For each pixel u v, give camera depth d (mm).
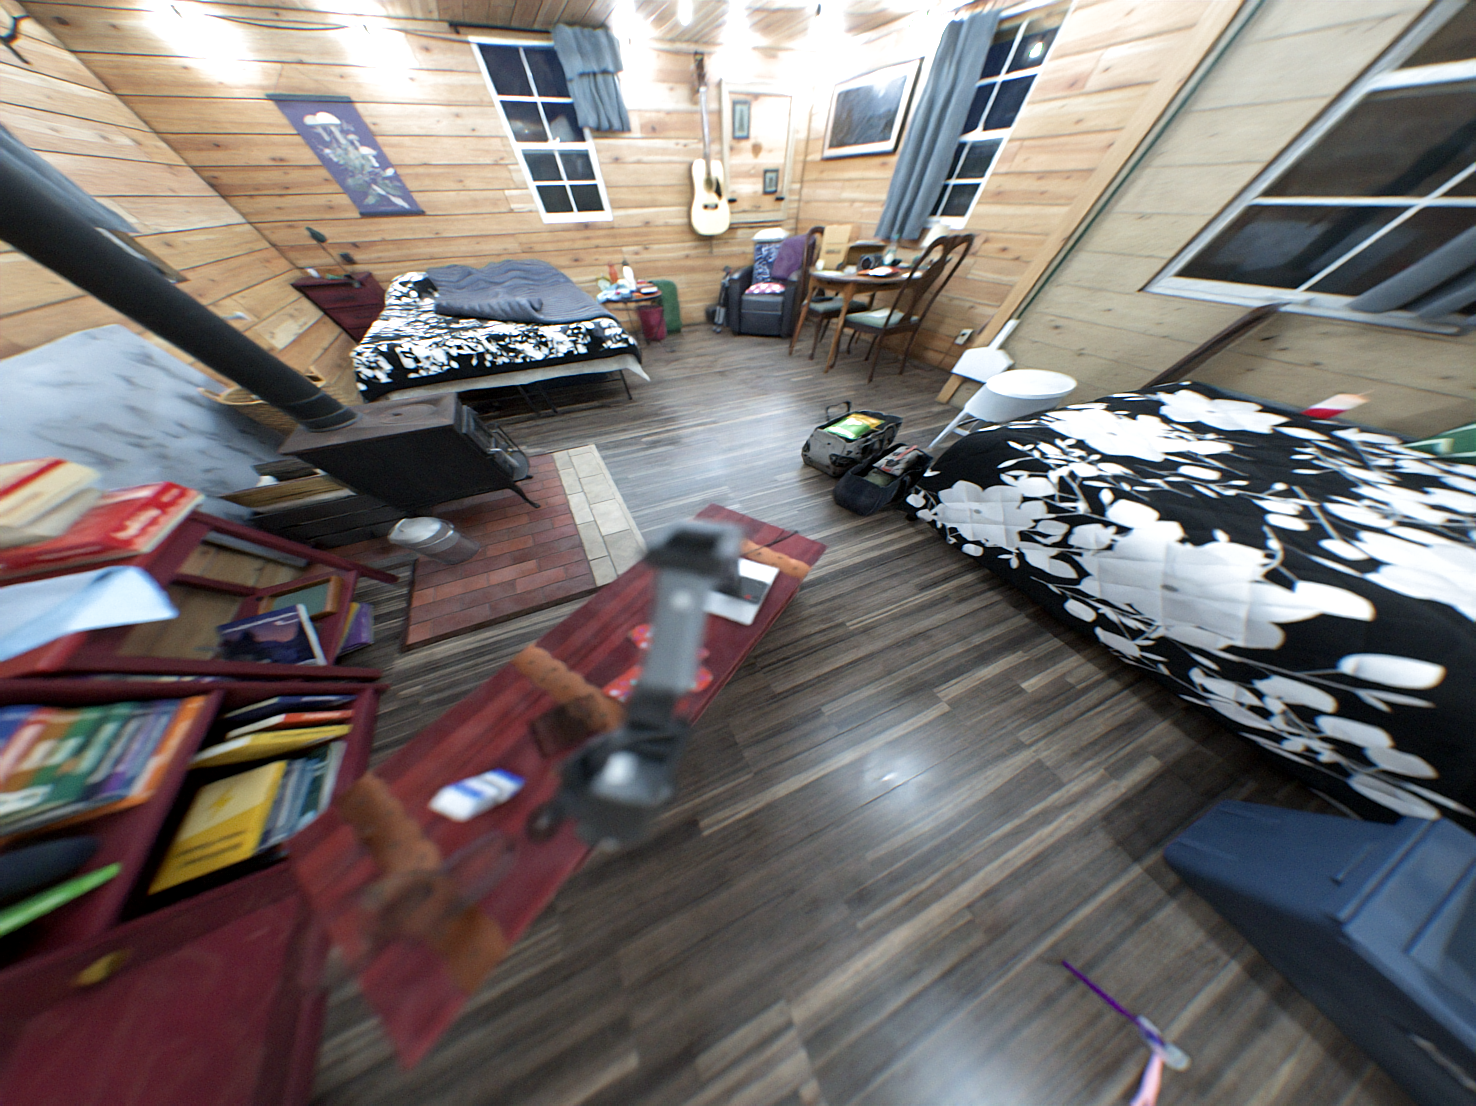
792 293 2930
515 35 1942
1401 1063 533
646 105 2332
